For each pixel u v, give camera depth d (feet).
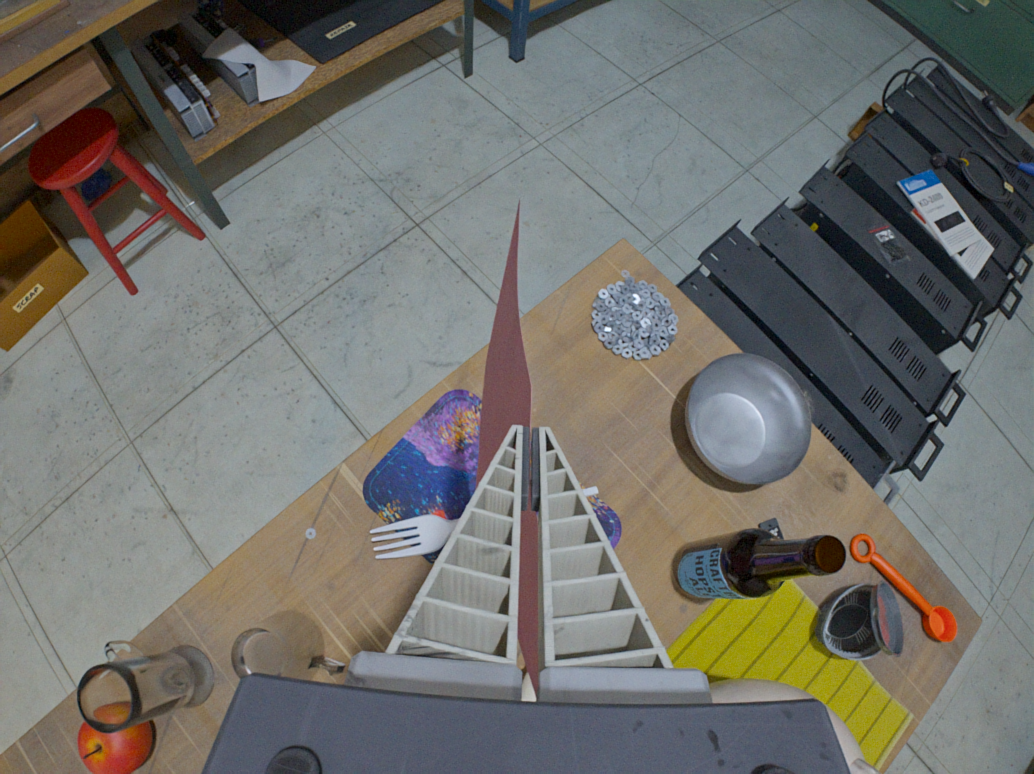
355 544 1.704
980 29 6.365
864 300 3.523
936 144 4.141
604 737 0.200
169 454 4.424
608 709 0.211
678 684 0.280
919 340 3.465
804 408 1.782
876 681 1.654
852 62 6.740
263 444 4.516
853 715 1.615
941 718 4.114
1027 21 5.886
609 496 1.807
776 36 6.728
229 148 5.459
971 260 3.716
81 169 3.578
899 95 4.320
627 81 6.119
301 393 4.676
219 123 4.429
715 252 3.535
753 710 0.210
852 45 6.891
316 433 4.579
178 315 4.823
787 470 1.724
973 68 6.797
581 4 6.565
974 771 3.964
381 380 4.762
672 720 0.207
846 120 6.287
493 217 5.356
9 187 4.887
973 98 4.487
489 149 5.628
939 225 3.763
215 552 4.211
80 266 4.747
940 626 1.721
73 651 3.834
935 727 4.087
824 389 3.320
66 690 3.727
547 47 6.218
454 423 1.840
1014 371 5.319
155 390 4.587
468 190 5.440
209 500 4.336
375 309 4.966
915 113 4.262
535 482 0.467
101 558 4.100
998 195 4.052
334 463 4.512
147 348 4.703
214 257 5.033
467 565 0.402
